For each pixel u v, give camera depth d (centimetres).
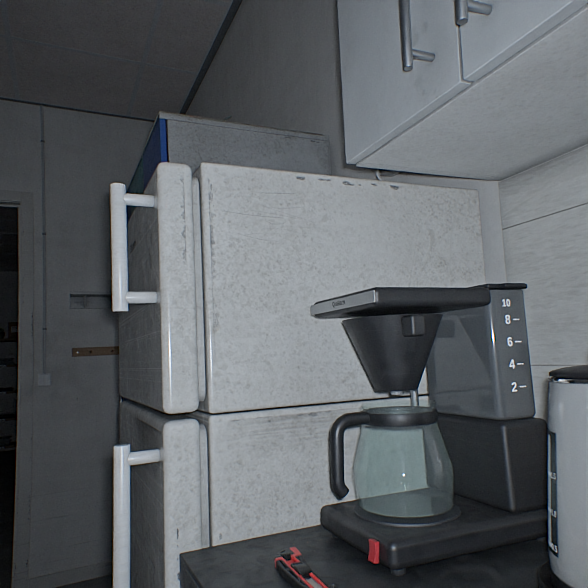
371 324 68.7
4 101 319.8
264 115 216.9
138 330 96.4
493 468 70.5
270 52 210.6
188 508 74.4
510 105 70.5
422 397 92.2
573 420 50.8
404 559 60.4
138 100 324.0
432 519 66.4
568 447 51.1
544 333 93.3
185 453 75.0
